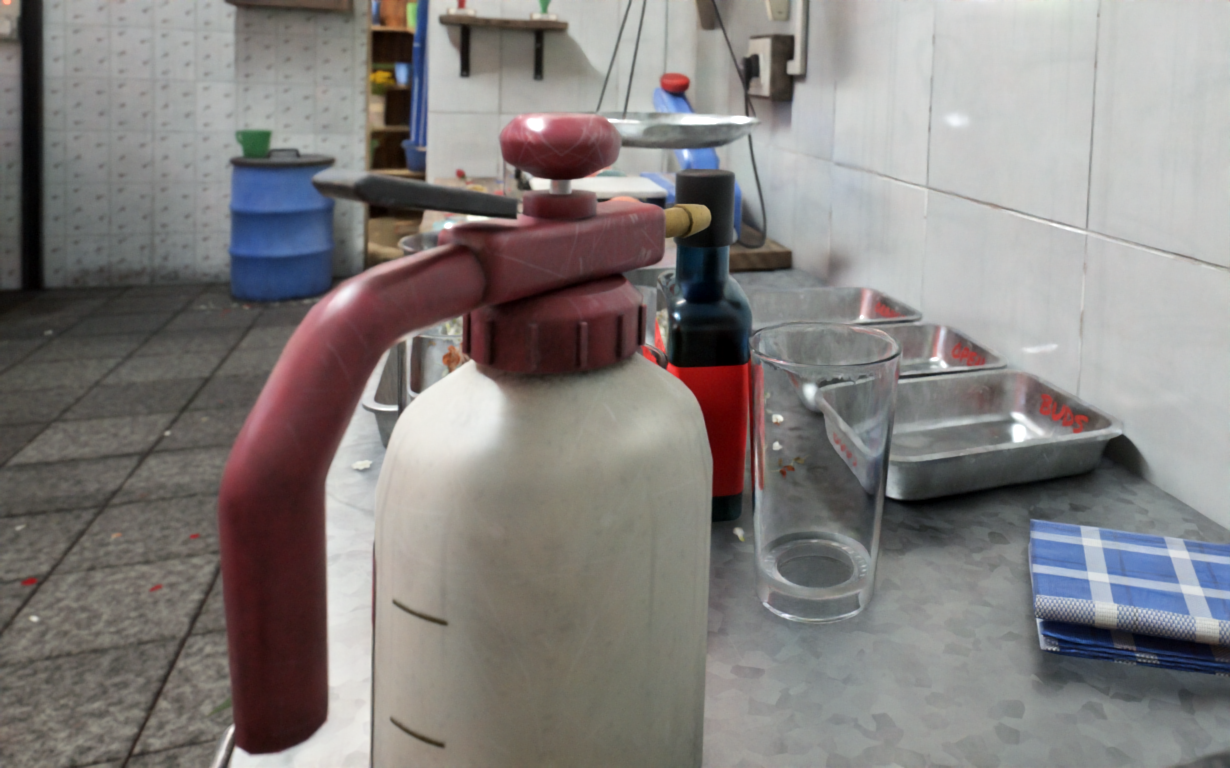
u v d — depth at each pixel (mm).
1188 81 687
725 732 423
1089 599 505
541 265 321
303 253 3833
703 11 1996
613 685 306
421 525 298
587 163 331
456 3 2298
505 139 331
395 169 6396
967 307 983
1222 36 657
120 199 3941
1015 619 521
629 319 339
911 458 641
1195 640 479
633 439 316
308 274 3864
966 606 532
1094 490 692
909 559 582
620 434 315
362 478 664
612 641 305
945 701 450
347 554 562
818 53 1415
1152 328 718
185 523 1984
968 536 614
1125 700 455
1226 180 651
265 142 3898
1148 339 722
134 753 1332
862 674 467
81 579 1760
